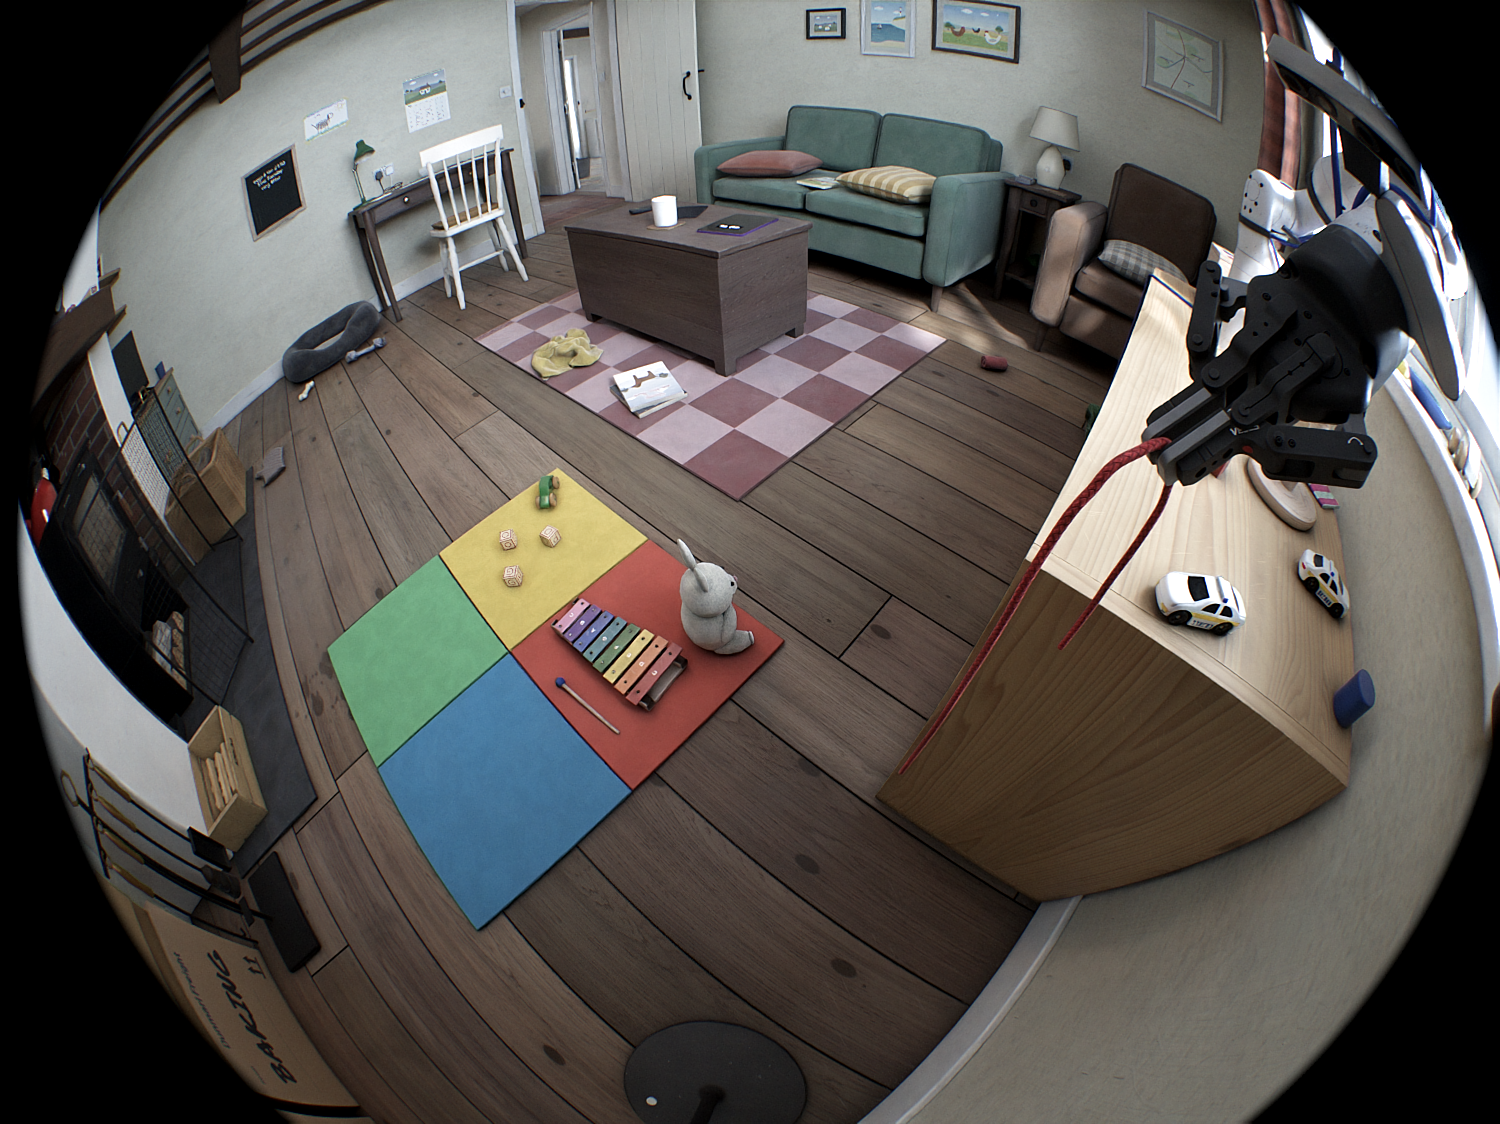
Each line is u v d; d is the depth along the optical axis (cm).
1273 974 11.4
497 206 212.4
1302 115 32.9
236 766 62.2
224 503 117.0
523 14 267.3
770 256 145.1
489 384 168.4
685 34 216.3
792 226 144.8
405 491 131.9
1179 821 32.8
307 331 204.7
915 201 169.3
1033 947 54.2
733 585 88.3
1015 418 149.6
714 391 156.4
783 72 222.3
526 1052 46.9
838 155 218.4
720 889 70.4
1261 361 13.7
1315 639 25.2
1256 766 23.9
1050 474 132.6
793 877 71.7
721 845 75.3
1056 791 43.9
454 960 56.5
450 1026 46.8
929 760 58.4
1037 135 153.4
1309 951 9.3
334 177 168.3
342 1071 26.6
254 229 139.6
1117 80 120.7
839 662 97.5
